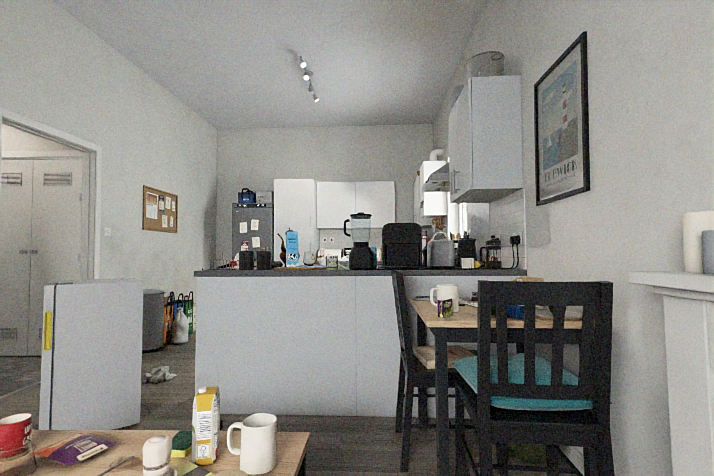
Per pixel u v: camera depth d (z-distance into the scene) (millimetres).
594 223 1575
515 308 1484
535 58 2145
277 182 5466
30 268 3809
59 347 2005
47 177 3827
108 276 3657
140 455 1086
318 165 6032
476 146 2341
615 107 1438
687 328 911
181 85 4581
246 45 3715
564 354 1837
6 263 3821
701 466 882
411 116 5627
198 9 3181
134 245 4045
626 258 1379
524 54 2302
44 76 2997
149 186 4319
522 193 2311
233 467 1018
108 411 2122
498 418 1242
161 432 1224
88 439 1113
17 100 2774
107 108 3672
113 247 3728
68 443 1088
